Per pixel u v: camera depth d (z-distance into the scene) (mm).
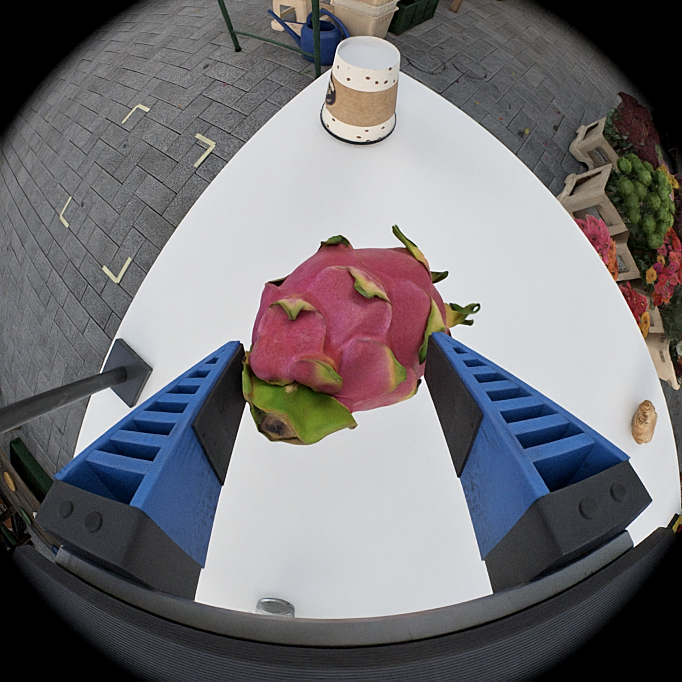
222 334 292
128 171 963
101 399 297
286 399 82
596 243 619
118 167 960
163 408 67
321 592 336
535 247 290
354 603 341
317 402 92
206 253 283
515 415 59
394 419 306
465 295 294
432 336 97
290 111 266
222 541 321
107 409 298
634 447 332
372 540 325
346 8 681
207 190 275
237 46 859
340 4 670
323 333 87
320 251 125
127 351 280
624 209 642
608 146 749
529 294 295
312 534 321
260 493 313
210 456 65
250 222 281
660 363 936
